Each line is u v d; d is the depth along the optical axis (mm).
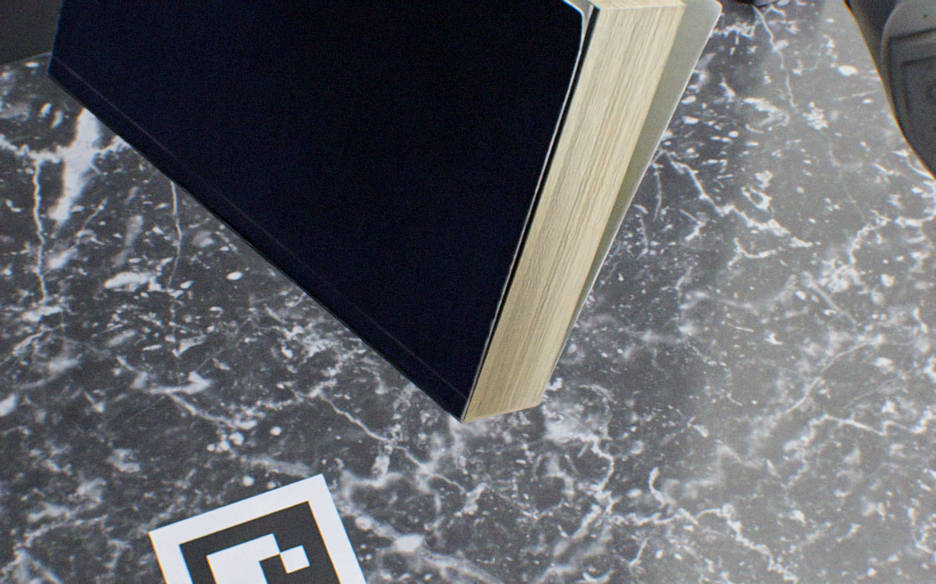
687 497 857
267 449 865
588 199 539
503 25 521
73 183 929
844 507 856
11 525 845
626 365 888
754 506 856
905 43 341
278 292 903
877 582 840
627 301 904
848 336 897
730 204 930
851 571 842
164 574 836
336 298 577
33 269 906
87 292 901
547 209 529
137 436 867
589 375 885
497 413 562
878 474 864
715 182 936
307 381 881
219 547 842
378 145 557
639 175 550
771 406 879
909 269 915
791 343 895
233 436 867
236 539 844
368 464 862
